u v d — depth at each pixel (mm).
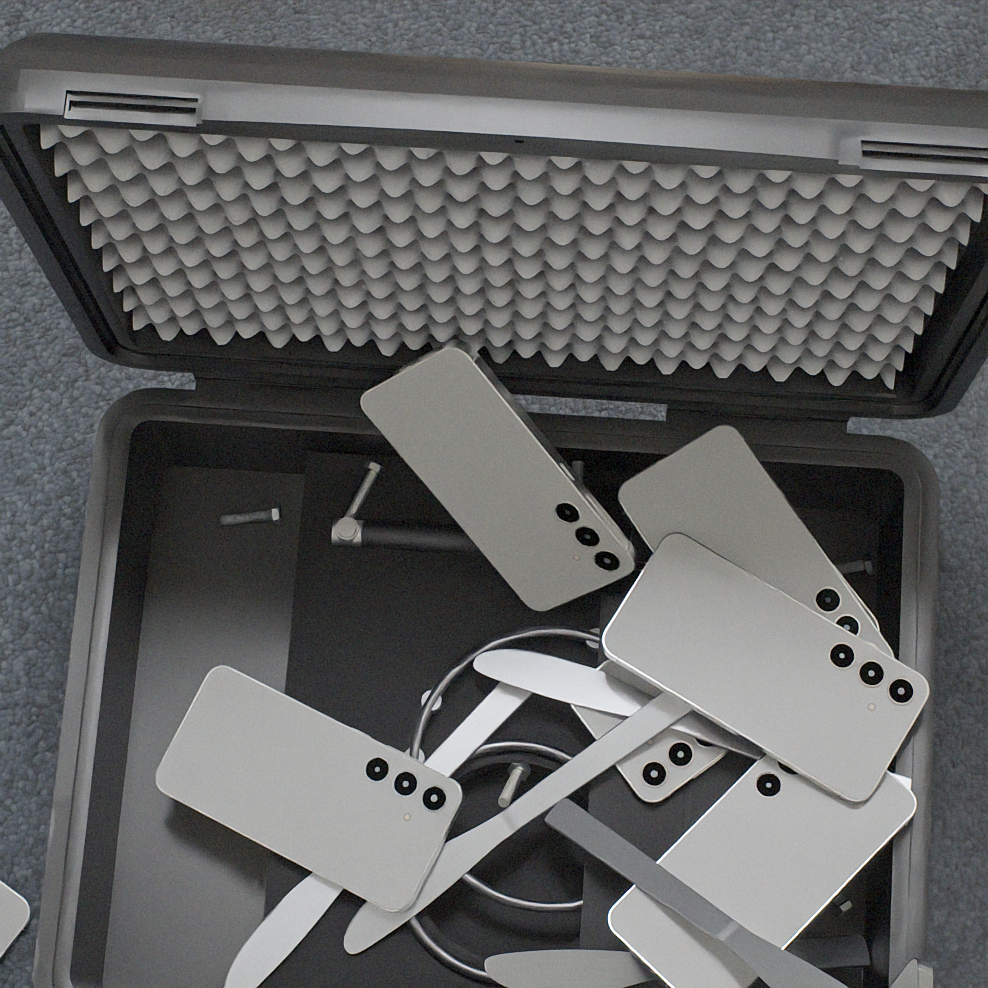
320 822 1167
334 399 1195
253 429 1193
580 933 1149
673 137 863
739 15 1342
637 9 1344
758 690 1132
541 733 1189
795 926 1102
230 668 1196
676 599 1144
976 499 1273
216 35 1343
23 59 885
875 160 875
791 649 1138
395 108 867
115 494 1180
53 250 1027
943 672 1251
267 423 1188
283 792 1174
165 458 1258
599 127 864
